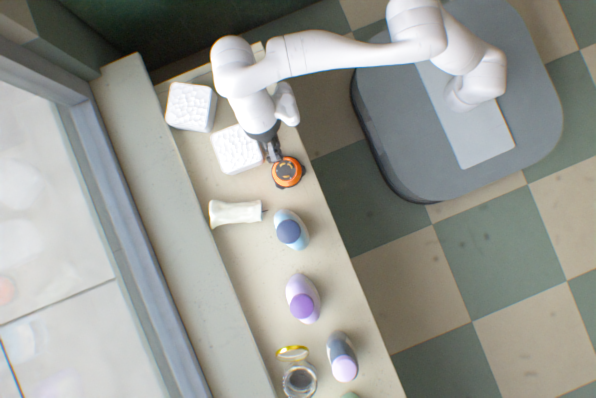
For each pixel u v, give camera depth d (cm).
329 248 167.1
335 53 124.4
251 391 160.3
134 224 158.0
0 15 110.6
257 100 132.9
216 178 168.4
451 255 221.9
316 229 167.4
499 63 160.3
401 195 220.4
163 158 162.6
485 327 220.8
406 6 123.7
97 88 163.6
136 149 162.9
